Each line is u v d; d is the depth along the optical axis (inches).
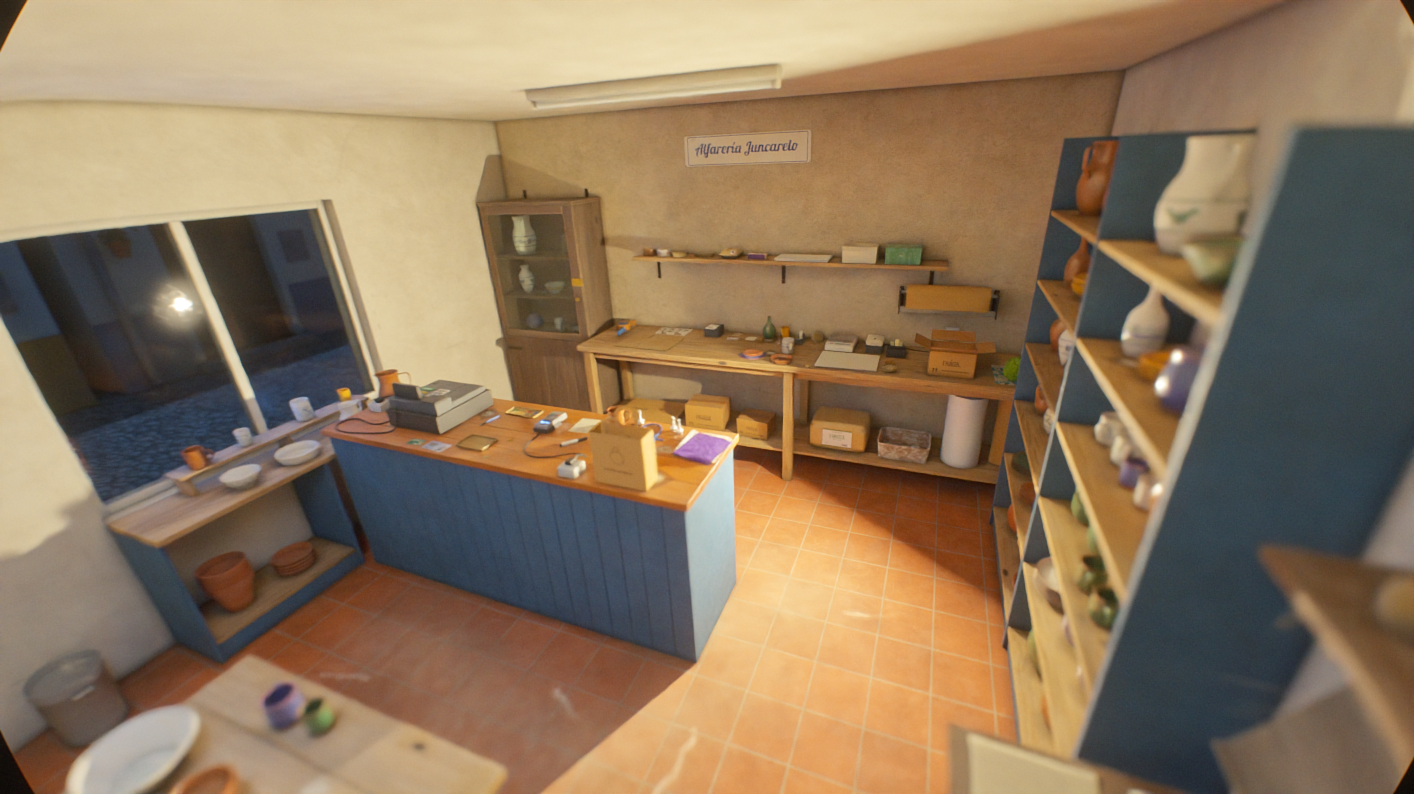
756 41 67.39
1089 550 74.74
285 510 125.59
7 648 87.02
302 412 122.61
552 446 103.67
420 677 99.53
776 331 162.76
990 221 131.19
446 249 159.01
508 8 48.27
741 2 49.72
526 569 107.96
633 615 101.20
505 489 100.67
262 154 113.52
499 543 107.92
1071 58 93.16
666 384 184.86
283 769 55.73
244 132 110.23
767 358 145.10
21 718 88.73
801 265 143.53
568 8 49.12
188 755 57.48
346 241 131.64
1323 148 33.11
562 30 57.21
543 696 94.99
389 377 132.21
